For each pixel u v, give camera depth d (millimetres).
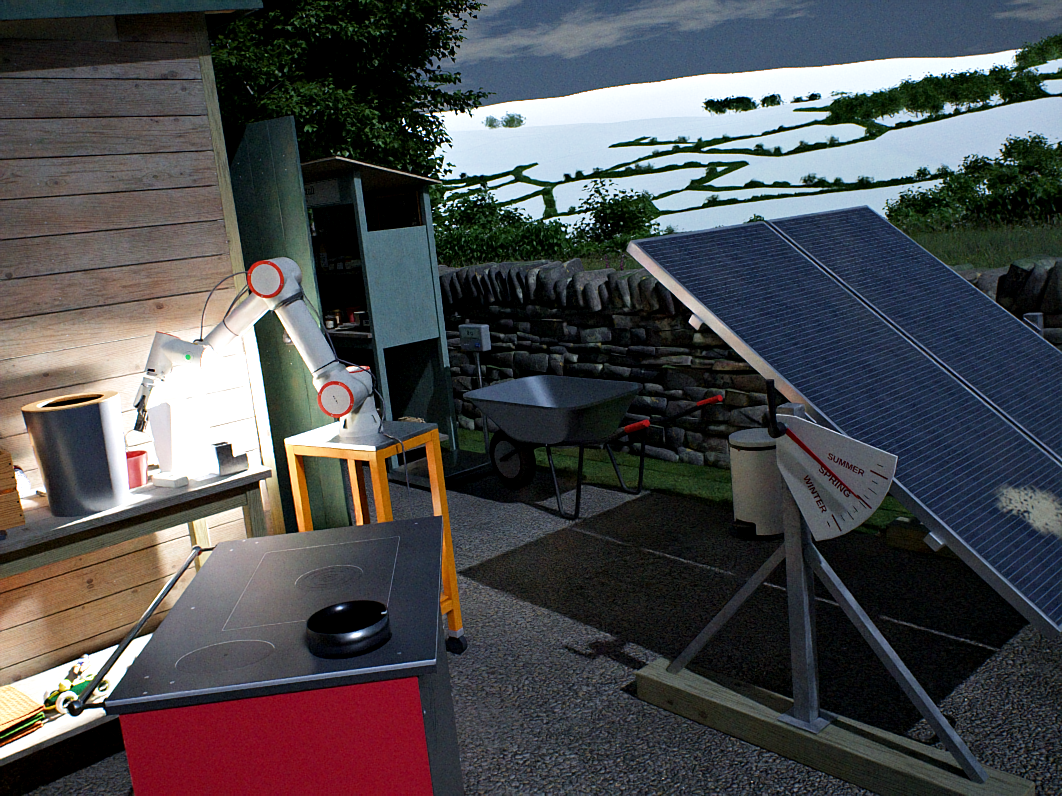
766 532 4201
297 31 12826
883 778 2388
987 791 2235
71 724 2725
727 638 3322
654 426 5643
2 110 2926
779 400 5033
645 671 2962
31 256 3008
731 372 5273
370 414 3226
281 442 3955
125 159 3179
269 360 3890
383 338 5813
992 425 2767
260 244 3777
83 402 2658
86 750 3022
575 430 4658
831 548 4024
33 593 3081
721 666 3133
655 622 3504
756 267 3002
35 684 3004
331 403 3058
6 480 2609
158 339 3164
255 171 3706
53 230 3047
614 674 3154
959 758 2289
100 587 3220
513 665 3289
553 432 4698
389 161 14946
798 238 3276
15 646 3057
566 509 4894
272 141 3624
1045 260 4033
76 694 2829
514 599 3840
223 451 2942
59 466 2637
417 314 5968
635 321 5717
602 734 2809
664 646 3312
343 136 13591
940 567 3722
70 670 3079
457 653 3414
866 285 3183
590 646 3369
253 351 3526
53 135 3027
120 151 3166
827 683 2961
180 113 3289
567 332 6139
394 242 5818
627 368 5771
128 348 3228
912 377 2817
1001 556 2301
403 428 3254
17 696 2813
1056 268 3957
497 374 6648
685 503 4794
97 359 3164
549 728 2871
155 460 3266
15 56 2941
